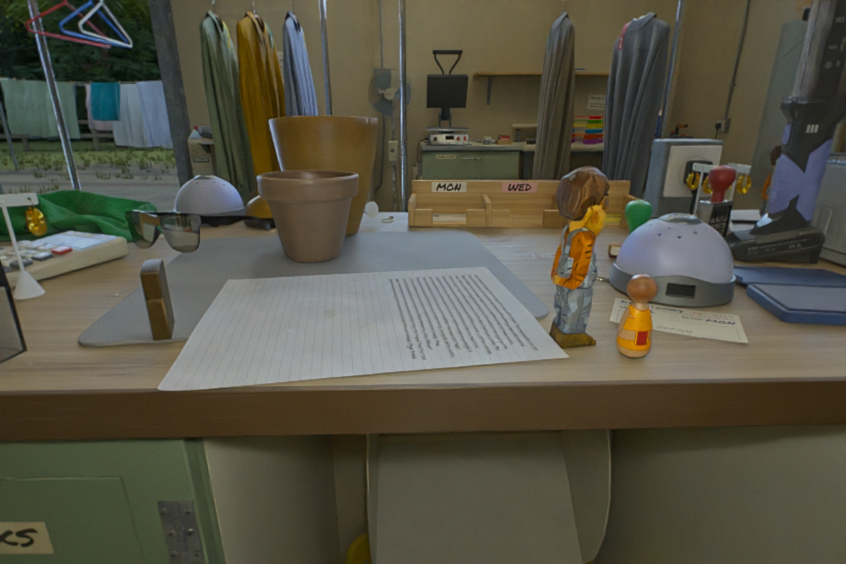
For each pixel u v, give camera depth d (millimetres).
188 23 3790
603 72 3776
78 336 375
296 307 430
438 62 3717
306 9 3781
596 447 802
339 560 1061
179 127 3950
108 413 309
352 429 318
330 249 560
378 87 3710
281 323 396
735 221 779
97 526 370
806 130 514
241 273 525
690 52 3833
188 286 485
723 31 3429
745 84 3212
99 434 314
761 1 3057
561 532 901
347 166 629
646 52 1930
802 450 509
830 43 481
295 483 671
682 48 3944
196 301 446
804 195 538
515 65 3961
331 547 960
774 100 2886
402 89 2017
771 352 354
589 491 836
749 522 590
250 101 1855
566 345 360
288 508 632
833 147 2489
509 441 986
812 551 497
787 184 539
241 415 312
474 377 322
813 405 322
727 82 3393
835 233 553
